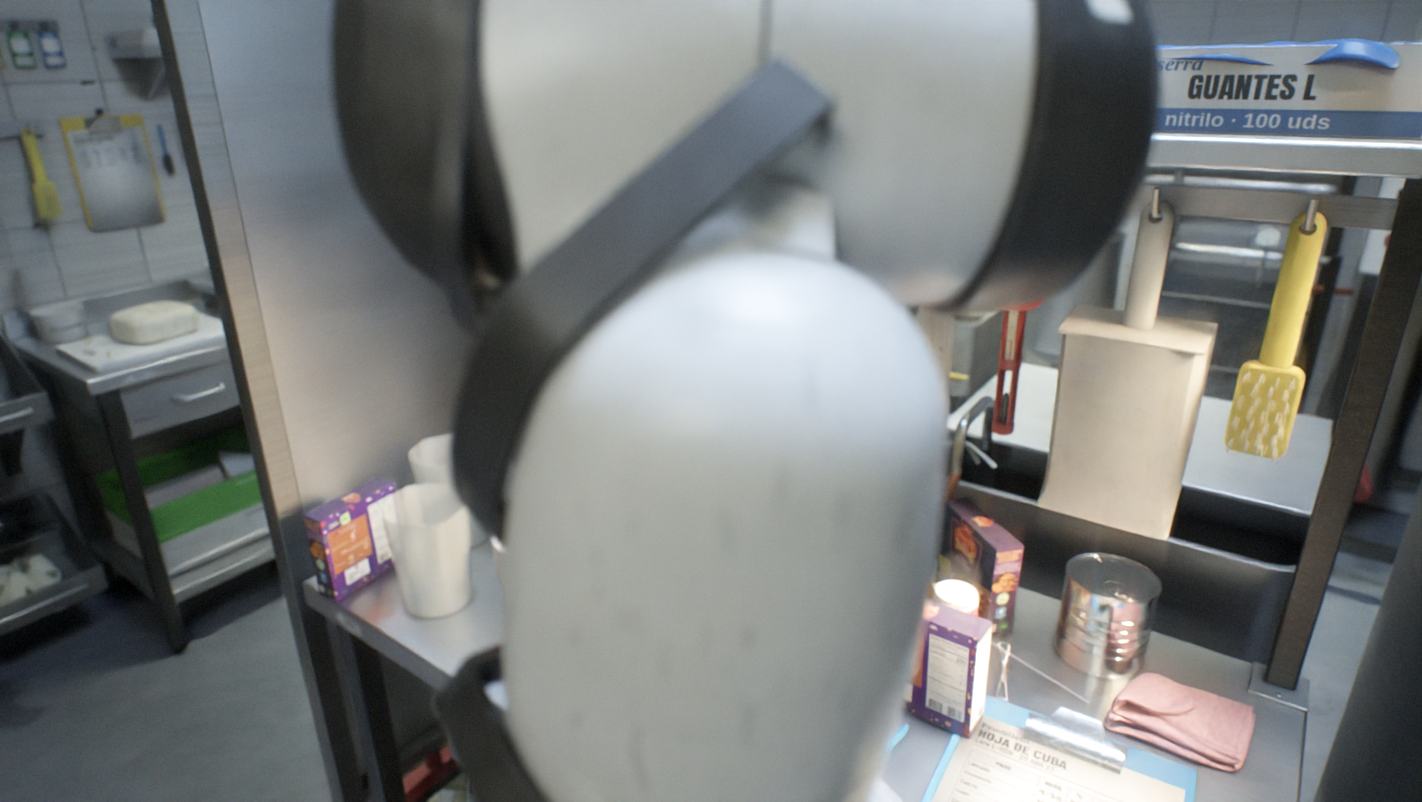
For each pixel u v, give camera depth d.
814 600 0.159
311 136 1.174
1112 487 0.951
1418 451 2.951
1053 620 1.091
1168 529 0.942
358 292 1.283
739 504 0.150
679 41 0.183
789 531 0.152
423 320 1.389
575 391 0.162
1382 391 0.817
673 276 0.171
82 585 2.403
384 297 1.321
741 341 0.156
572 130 0.185
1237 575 1.083
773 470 0.149
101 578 2.440
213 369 2.381
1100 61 0.191
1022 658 1.024
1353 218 0.800
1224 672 0.990
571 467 0.163
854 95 0.186
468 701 0.225
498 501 0.201
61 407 2.555
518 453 0.189
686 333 0.158
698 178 0.172
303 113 1.158
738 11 0.182
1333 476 0.863
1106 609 0.958
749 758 0.175
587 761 0.187
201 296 2.763
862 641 0.169
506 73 0.184
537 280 0.168
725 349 0.155
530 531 0.179
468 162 0.186
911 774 0.862
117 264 2.661
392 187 0.196
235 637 2.543
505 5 0.185
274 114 1.127
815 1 0.185
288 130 1.146
